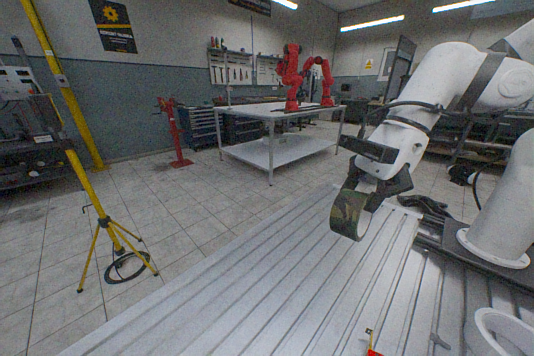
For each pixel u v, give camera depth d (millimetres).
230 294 404
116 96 2877
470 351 318
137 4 2722
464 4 3721
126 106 3000
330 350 319
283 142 3309
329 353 315
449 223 561
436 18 4640
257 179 2579
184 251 1453
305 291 410
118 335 338
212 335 338
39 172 2218
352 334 339
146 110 3207
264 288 416
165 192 2260
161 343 333
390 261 481
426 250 528
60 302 1109
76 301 1114
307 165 3039
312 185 2424
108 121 2902
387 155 289
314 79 5697
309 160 3244
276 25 4530
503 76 269
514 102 274
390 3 5148
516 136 4096
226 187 2374
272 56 4534
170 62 3234
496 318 332
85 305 1094
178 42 3225
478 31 4254
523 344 316
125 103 2979
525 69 260
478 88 280
